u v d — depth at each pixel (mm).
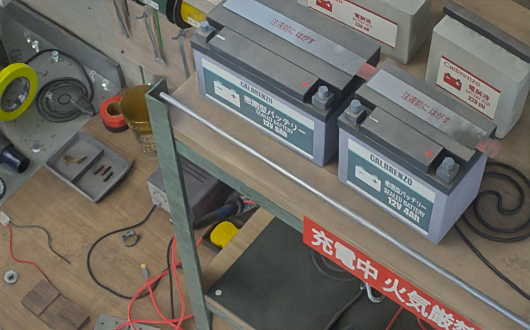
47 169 1749
